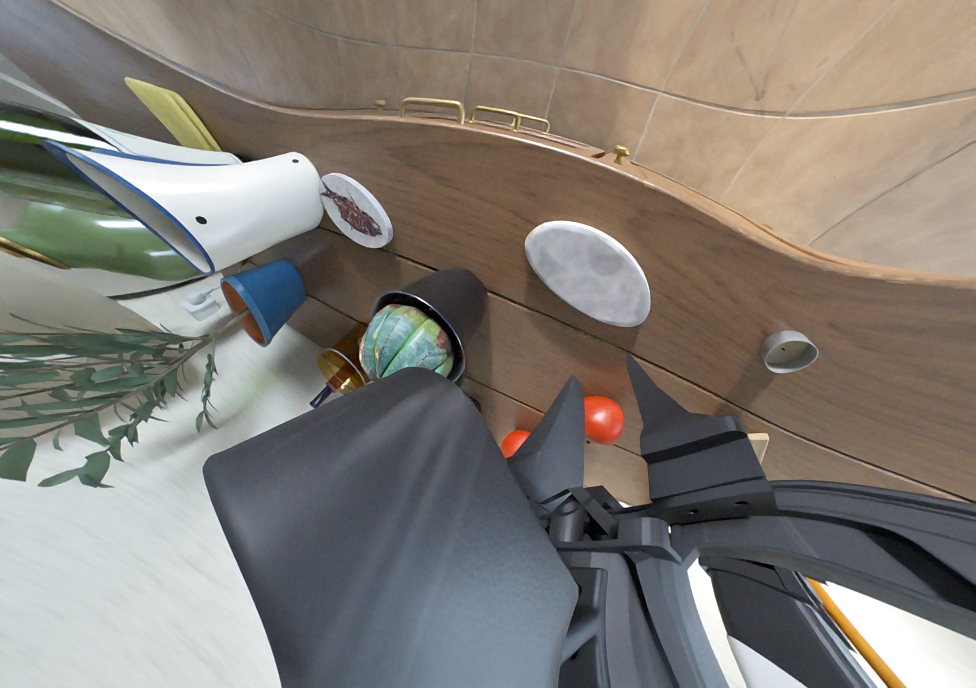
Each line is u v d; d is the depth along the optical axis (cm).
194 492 32.9
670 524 6.7
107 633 25.9
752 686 15.3
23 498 32.0
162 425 38.1
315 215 31.1
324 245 36.5
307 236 36.9
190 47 114.4
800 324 17.6
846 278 15.0
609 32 58.5
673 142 68.3
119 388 24.6
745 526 5.6
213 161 27.7
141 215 21.2
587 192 20.0
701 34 54.0
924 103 52.9
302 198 27.7
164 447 36.0
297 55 93.5
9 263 27.7
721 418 5.8
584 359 30.2
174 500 32.0
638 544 5.1
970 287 14.2
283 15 87.9
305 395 50.4
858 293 15.3
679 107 61.9
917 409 18.4
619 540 5.5
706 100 58.9
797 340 17.1
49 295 29.2
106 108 38.4
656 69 59.1
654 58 58.1
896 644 38.6
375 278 36.2
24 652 25.8
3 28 36.5
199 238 19.3
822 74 52.8
